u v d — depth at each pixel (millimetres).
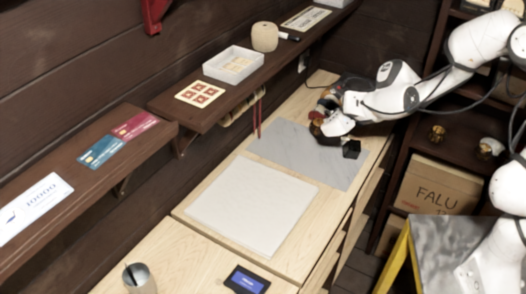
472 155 1428
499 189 727
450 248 1013
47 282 748
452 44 871
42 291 740
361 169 1284
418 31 1464
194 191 1183
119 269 949
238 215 1099
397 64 1005
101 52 699
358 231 2073
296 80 1629
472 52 836
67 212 551
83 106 705
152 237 1038
